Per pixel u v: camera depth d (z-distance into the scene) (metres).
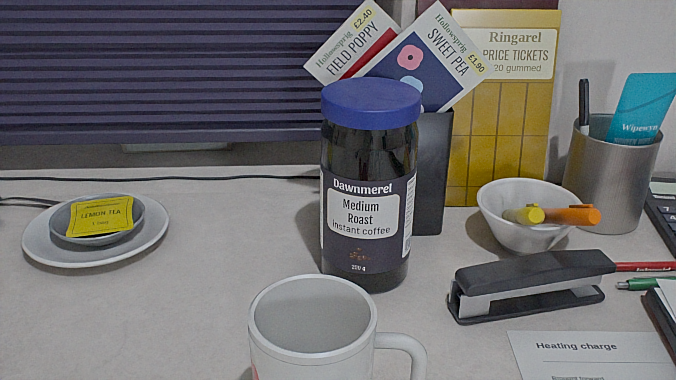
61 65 0.714
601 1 0.682
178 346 0.517
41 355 0.506
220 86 0.739
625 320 0.554
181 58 0.725
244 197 0.735
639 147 0.627
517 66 0.677
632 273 0.616
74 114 0.745
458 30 0.580
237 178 0.778
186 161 0.817
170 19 0.693
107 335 0.527
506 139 0.701
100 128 0.747
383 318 0.552
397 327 0.542
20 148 0.843
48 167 0.796
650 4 0.687
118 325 0.538
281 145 0.865
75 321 0.542
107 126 0.753
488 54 0.673
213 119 0.758
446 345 0.523
